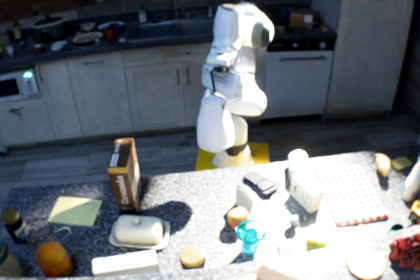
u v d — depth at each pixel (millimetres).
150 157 2917
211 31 3065
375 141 3059
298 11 2816
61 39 2777
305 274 765
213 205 1226
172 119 3040
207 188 1297
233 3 3091
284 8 3097
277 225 1145
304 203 1195
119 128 2999
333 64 2928
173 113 3007
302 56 2861
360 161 1405
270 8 3152
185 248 937
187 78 2781
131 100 2862
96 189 1291
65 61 2562
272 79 2950
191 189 1293
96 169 2794
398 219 1134
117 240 1077
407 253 738
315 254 811
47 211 1190
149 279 762
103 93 2791
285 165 1396
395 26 2775
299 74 2958
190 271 782
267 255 1047
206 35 2661
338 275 756
